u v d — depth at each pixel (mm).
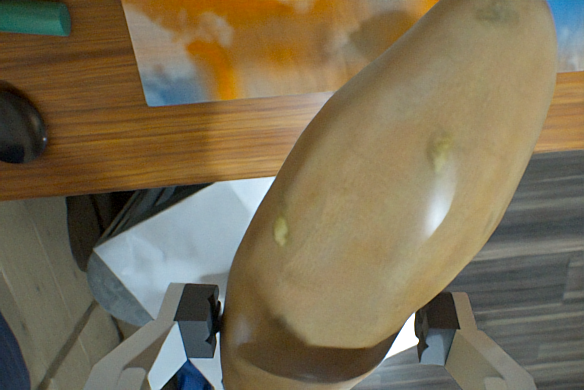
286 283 120
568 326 1774
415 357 1783
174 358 146
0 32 400
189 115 443
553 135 481
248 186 655
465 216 107
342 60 431
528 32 102
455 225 107
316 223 112
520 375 132
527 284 1671
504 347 1796
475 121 100
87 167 458
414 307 124
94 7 397
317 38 421
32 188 463
